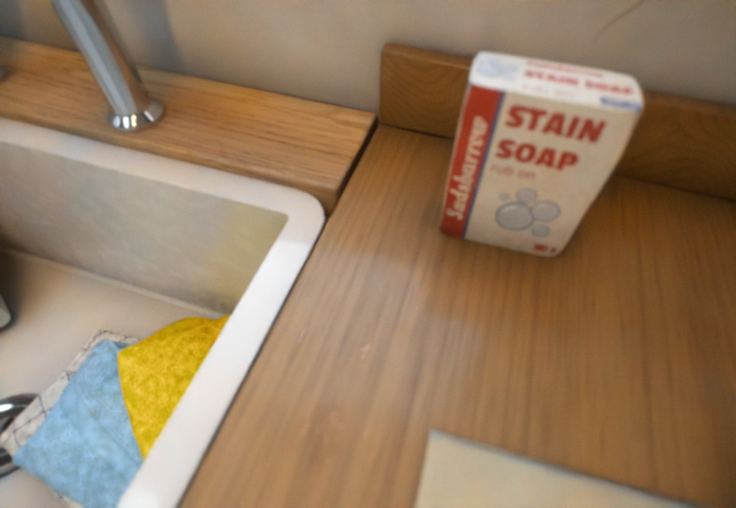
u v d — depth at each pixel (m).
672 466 0.216
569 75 0.220
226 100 0.401
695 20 0.271
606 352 0.254
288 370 0.241
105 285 0.550
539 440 0.222
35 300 0.533
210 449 0.215
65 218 0.454
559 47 0.307
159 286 0.522
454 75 0.327
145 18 0.395
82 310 0.526
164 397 0.384
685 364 0.251
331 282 0.278
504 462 0.210
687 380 0.245
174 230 0.403
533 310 0.270
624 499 0.202
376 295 0.273
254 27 0.369
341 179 0.340
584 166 0.231
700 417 0.232
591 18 0.286
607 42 0.295
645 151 0.328
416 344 0.253
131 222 0.417
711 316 0.272
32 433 0.403
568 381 0.242
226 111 0.390
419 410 0.229
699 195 0.341
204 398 0.239
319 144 0.365
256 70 0.404
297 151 0.358
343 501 0.202
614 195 0.338
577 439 0.223
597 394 0.238
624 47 0.294
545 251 0.291
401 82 0.345
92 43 0.312
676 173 0.334
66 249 0.521
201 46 0.401
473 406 0.232
